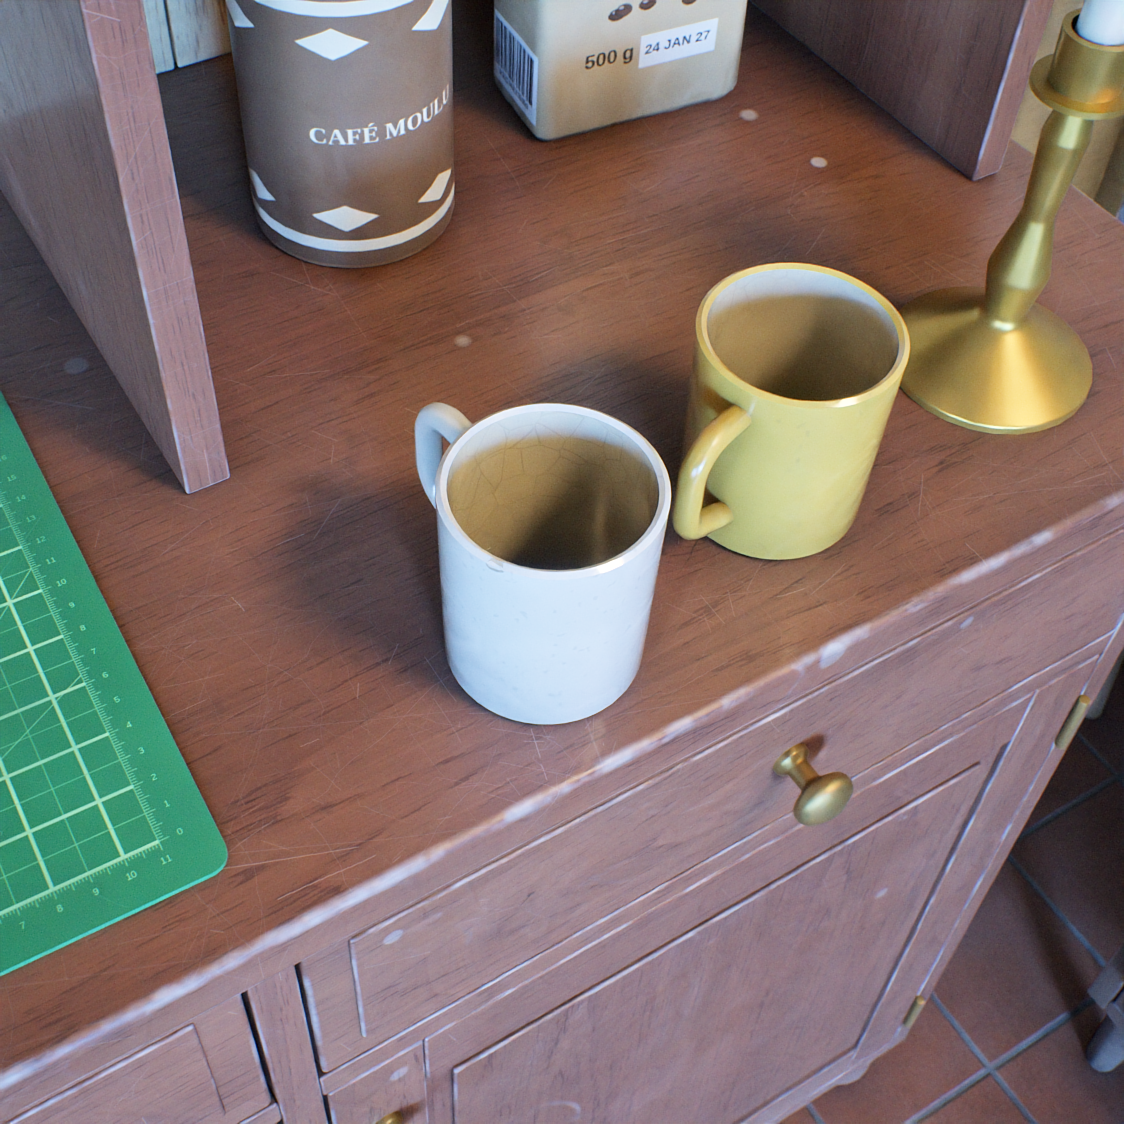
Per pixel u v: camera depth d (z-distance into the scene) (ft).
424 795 1.816
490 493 1.881
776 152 2.656
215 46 2.755
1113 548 2.465
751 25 2.911
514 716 1.873
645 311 2.379
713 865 2.490
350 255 2.393
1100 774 5.265
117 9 1.554
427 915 2.006
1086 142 2.003
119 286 1.932
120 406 2.206
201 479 2.092
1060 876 5.008
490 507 1.901
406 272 2.417
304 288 2.383
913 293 2.431
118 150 1.667
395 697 1.903
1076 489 2.173
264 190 2.367
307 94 2.172
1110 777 5.258
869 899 3.158
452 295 2.386
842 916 3.136
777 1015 3.404
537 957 2.348
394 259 2.423
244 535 2.061
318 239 2.374
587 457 1.857
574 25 2.477
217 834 1.764
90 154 1.770
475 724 1.882
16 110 2.082
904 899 3.310
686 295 2.407
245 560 2.033
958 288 2.403
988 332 2.246
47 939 1.674
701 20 2.587
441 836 1.782
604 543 1.950
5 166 2.359
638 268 2.444
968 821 3.168
